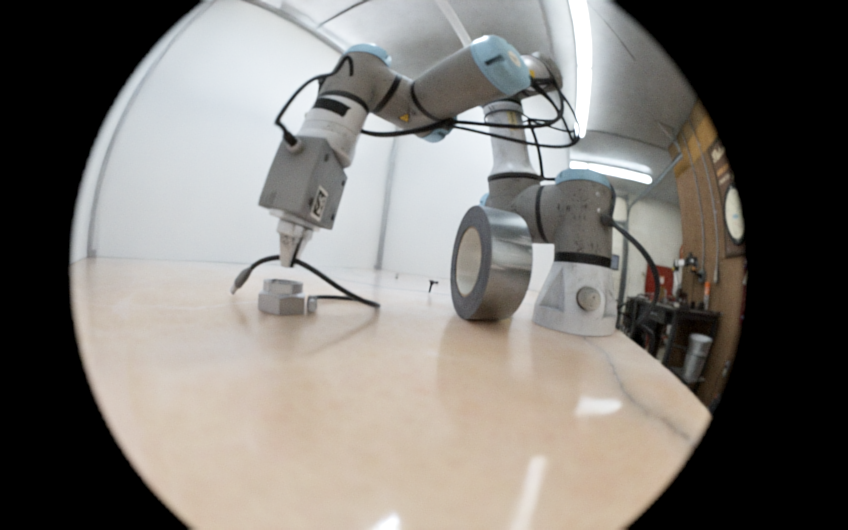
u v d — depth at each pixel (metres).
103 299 0.069
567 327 0.234
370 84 0.200
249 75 0.466
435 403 0.097
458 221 1.057
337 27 1.129
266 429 0.059
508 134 0.325
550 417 0.080
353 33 1.230
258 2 0.274
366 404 0.090
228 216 0.567
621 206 3.139
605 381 0.105
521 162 0.326
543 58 0.218
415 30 1.201
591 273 0.233
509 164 0.331
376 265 1.224
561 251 0.272
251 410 0.066
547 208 0.283
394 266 1.208
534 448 0.061
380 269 1.239
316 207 0.199
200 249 0.499
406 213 1.183
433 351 0.165
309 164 0.169
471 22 1.015
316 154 0.169
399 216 1.201
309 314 0.218
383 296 0.388
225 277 0.335
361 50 0.184
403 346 0.170
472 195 1.027
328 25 1.087
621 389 0.090
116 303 0.081
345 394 0.095
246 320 0.163
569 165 0.798
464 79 0.165
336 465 0.052
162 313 0.115
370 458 0.058
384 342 0.174
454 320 0.271
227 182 0.540
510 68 0.135
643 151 1.700
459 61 0.155
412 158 1.174
